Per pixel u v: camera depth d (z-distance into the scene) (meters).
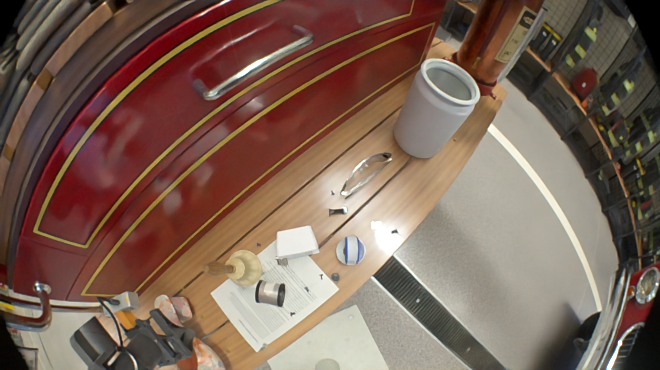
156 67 0.142
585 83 0.760
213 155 0.301
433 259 0.961
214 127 0.265
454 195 1.085
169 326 0.235
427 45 0.536
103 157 0.147
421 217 0.457
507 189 1.089
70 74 0.079
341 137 0.536
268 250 0.435
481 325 0.795
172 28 0.129
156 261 0.354
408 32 0.409
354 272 0.417
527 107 1.394
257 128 0.334
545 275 0.843
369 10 0.276
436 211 1.054
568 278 0.790
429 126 0.394
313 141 0.511
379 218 0.458
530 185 1.095
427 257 0.966
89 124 0.113
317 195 0.480
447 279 0.917
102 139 0.136
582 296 0.682
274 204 0.473
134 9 0.097
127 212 0.224
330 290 0.403
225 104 0.245
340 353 0.791
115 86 0.118
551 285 0.805
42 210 0.085
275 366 0.760
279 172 0.502
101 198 0.169
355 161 0.510
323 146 0.527
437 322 0.836
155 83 0.153
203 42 0.162
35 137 0.065
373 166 0.505
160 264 0.372
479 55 0.474
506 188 1.092
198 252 0.430
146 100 0.157
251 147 0.359
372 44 0.366
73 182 0.122
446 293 0.889
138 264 0.307
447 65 0.363
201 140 0.262
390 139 0.533
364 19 0.288
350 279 0.411
